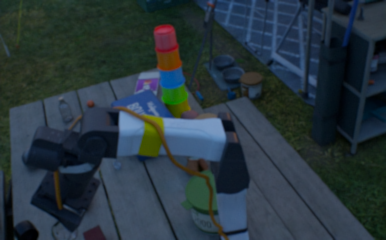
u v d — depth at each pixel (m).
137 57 3.554
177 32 3.818
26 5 4.829
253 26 3.823
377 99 2.607
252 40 3.610
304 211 1.556
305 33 3.626
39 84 3.363
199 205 1.085
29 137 1.575
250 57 3.388
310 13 2.492
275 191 1.648
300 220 1.525
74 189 0.755
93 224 1.213
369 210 2.063
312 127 2.503
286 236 1.120
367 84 2.105
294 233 1.482
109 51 3.704
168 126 0.711
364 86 2.109
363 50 2.048
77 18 4.359
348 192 2.177
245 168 0.743
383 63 2.347
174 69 1.458
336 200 1.582
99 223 1.214
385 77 2.242
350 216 1.516
